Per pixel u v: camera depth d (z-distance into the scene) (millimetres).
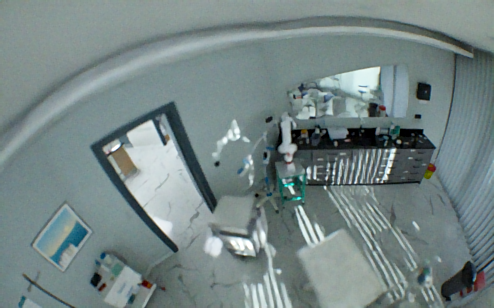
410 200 1941
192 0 584
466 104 912
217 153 2420
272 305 1513
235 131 2502
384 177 2319
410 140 1952
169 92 1741
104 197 1555
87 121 1251
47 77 457
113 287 1165
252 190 3167
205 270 2101
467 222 816
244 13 1060
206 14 878
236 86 2268
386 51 1627
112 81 970
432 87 1483
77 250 1157
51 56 331
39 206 841
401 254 1376
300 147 2606
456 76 991
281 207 2799
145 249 2073
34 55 221
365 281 825
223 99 2209
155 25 752
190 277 2026
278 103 2789
